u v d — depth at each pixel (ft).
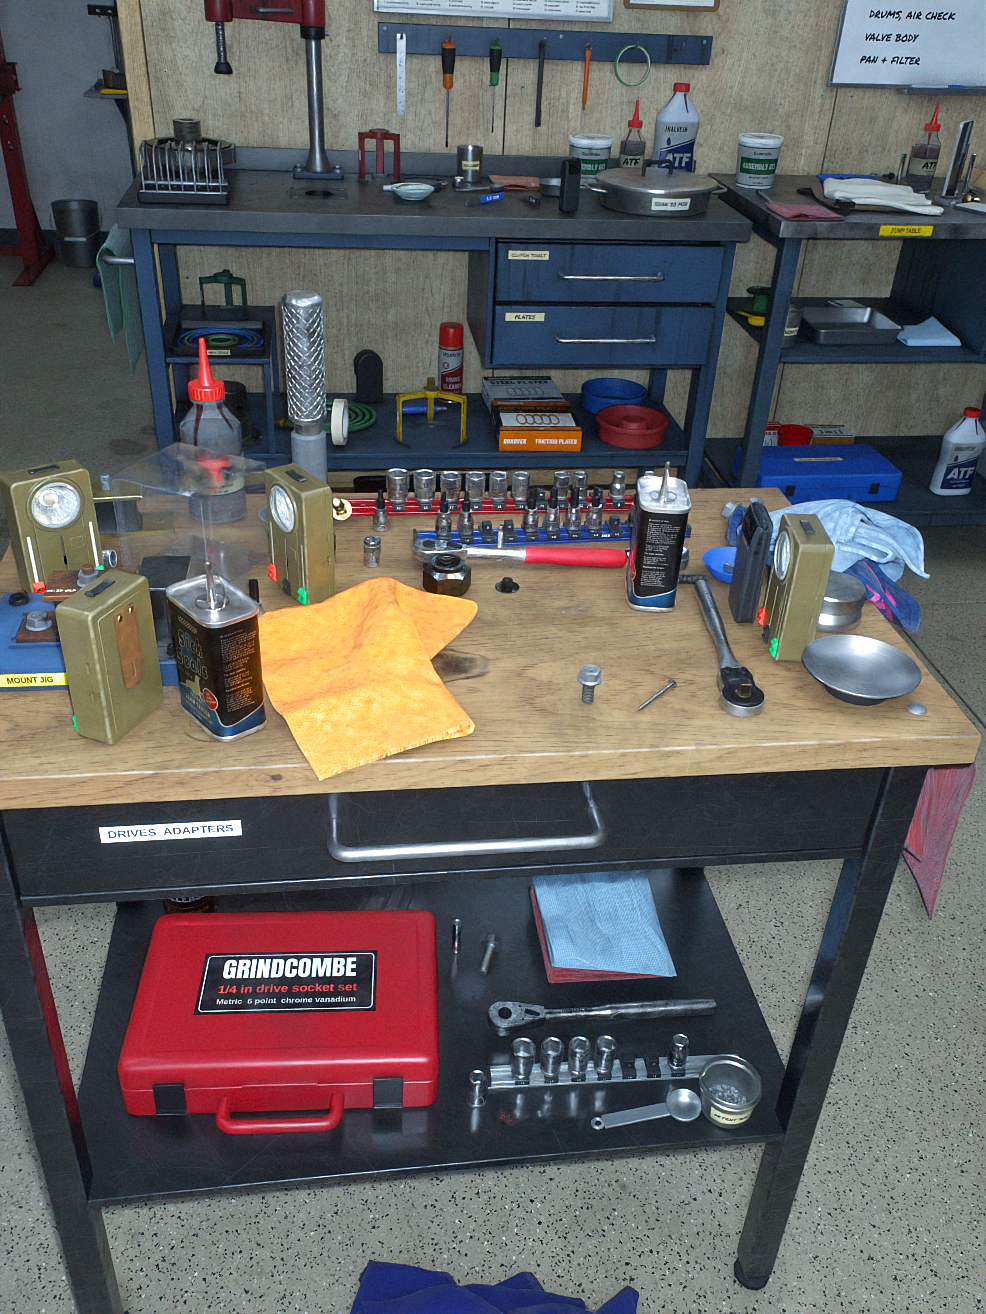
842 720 3.125
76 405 12.517
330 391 10.221
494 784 2.967
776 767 3.063
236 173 8.956
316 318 5.891
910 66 9.371
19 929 3.115
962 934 6.384
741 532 3.511
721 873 6.701
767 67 9.269
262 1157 3.960
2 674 3.026
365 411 9.688
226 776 2.837
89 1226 3.862
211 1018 4.127
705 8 8.833
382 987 4.280
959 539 10.695
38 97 16.793
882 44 9.253
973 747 3.117
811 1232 4.873
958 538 10.712
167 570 3.120
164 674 3.091
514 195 8.780
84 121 17.028
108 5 15.380
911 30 9.228
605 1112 4.171
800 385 10.794
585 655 3.346
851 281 10.316
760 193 8.845
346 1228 4.787
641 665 3.314
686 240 9.149
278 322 9.834
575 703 3.133
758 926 6.354
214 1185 3.868
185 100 8.847
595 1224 4.852
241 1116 4.090
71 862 3.036
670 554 3.471
